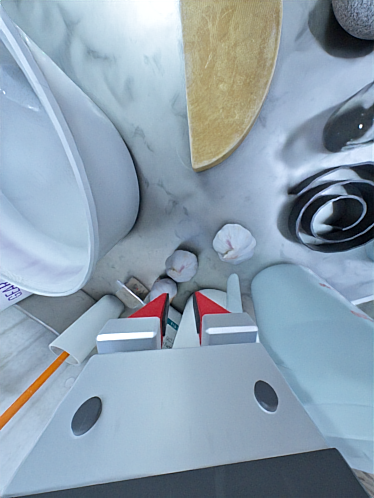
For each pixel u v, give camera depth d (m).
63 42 0.130
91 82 0.139
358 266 0.156
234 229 0.142
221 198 0.158
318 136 0.117
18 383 0.209
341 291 0.174
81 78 0.139
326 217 0.142
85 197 0.080
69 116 0.080
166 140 0.146
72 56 0.133
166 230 0.196
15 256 0.175
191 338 0.155
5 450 0.176
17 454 0.179
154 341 0.056
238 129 0.108
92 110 0.110
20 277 0.163
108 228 0.123
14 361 0.218
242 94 0.098
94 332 0.244
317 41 0.096
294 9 0.092
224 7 0.082
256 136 0.126
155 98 0.132
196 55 0.093
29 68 0.057
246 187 0.147
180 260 0.172
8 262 0.168
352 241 0.138
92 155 0.094
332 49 0.096
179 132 0.140
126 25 0.115
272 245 0.169
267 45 0.086
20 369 0.217
